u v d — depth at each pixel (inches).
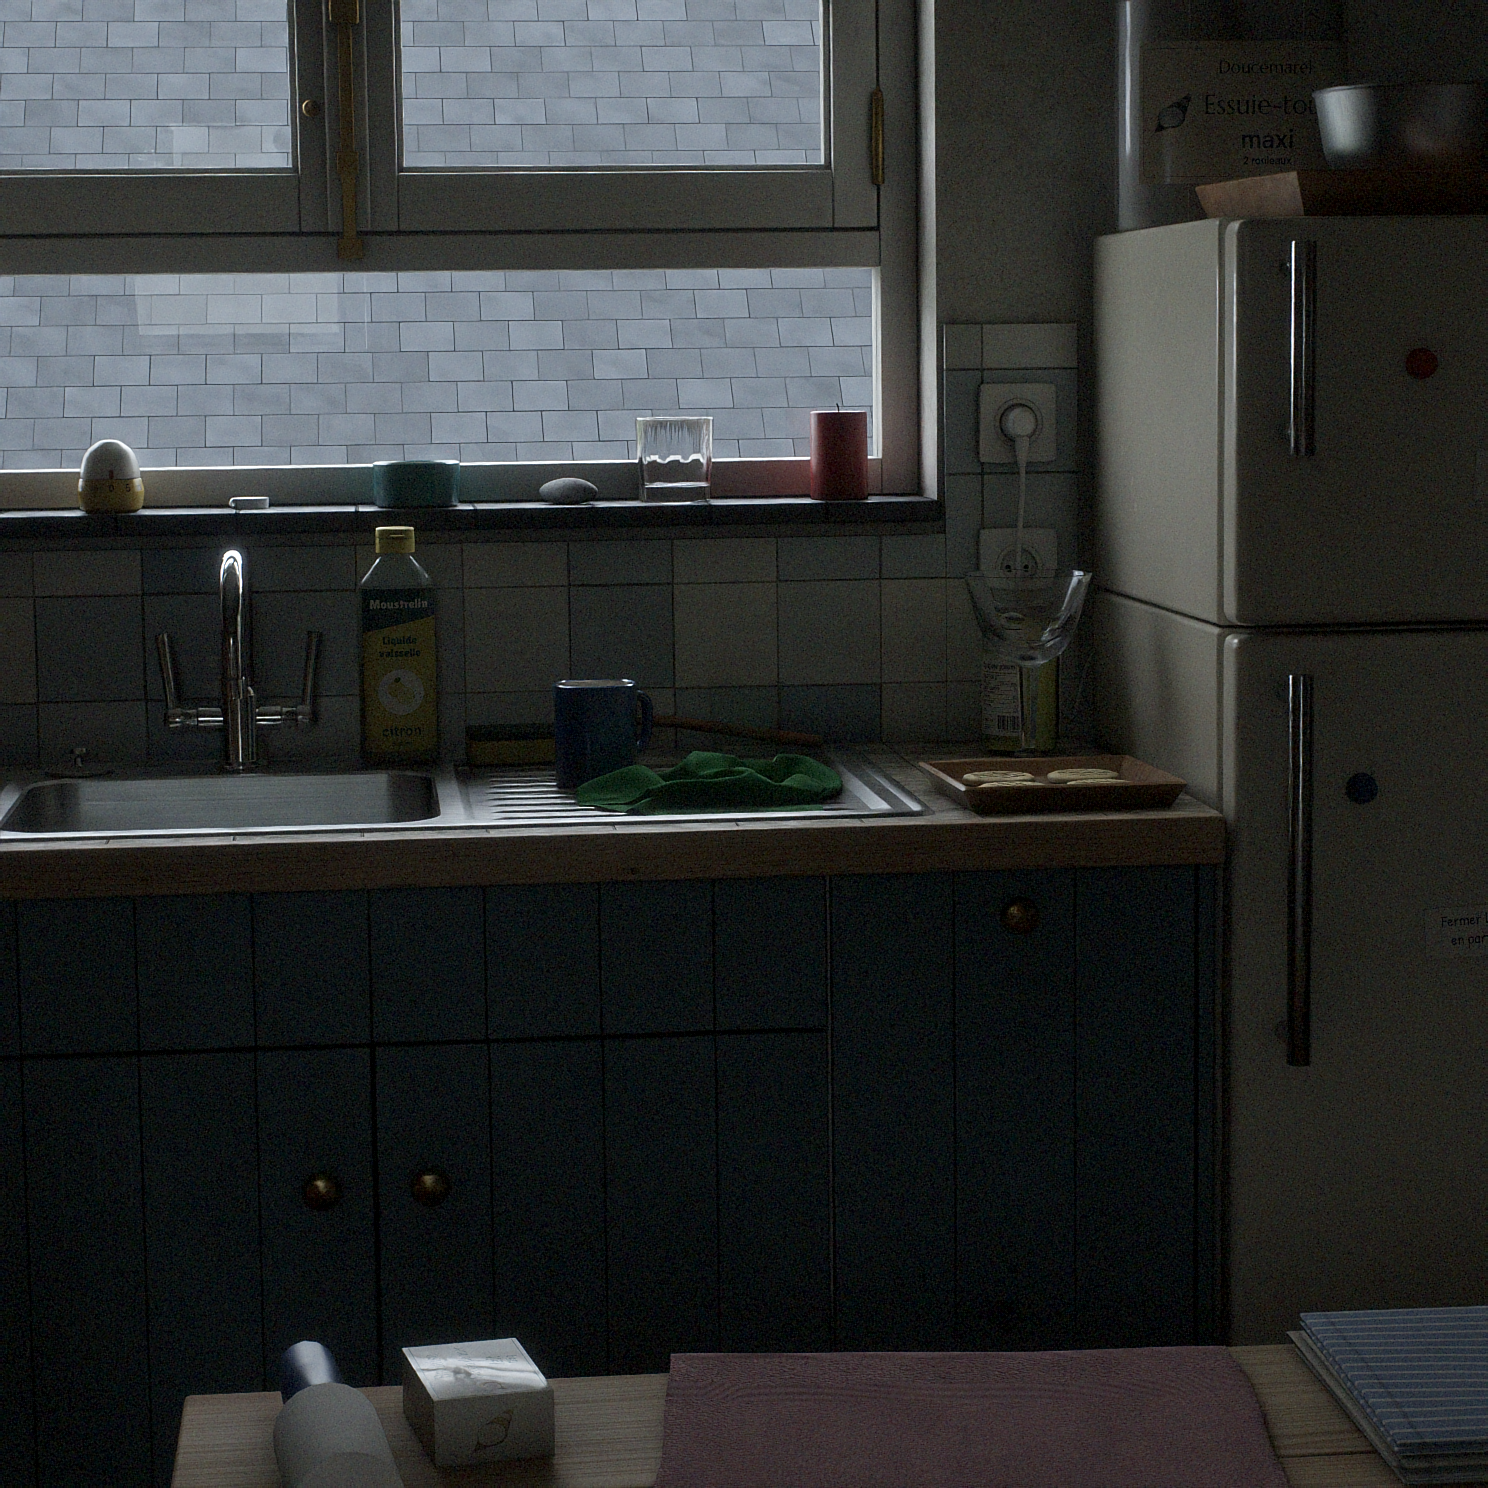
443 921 114.80
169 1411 115.64
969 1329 118.59
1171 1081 118.40
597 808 120.42
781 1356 70.94
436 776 128.59
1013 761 124.77
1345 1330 70.57
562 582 136.46
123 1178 114.54
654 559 136.78
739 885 115.83
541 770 131.84
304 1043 114.73
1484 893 117.70
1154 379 126.40
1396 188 117.24
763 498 140.65
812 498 138.74
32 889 111.44
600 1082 116.07
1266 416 114.87
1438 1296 119.20
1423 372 114.63
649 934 115.67
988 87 136.59
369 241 138.72
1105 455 135.02
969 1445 65.25
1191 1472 63.53
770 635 137.68
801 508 136.48
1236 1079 117.58
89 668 134.68
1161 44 130.31
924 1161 117.70
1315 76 131.11
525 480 140.57
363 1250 115.78
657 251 140.11
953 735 139.03
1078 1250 118.73
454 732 136.65
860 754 133.33
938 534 138.01
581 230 140.57
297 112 137.86
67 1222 114.50
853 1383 69.24
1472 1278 119.27
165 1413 115.64
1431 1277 119.09
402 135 138.85
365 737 132.22
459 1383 65.72
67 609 134.32
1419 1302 119.15
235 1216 115.13
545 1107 115.94
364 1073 115.08
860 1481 63.26
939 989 117.06
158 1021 114.07
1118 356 132.26
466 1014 115.25
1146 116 130.80
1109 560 134.78
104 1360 115.18
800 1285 117.70
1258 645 115.80
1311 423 112.66
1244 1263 118.25
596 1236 116.66
